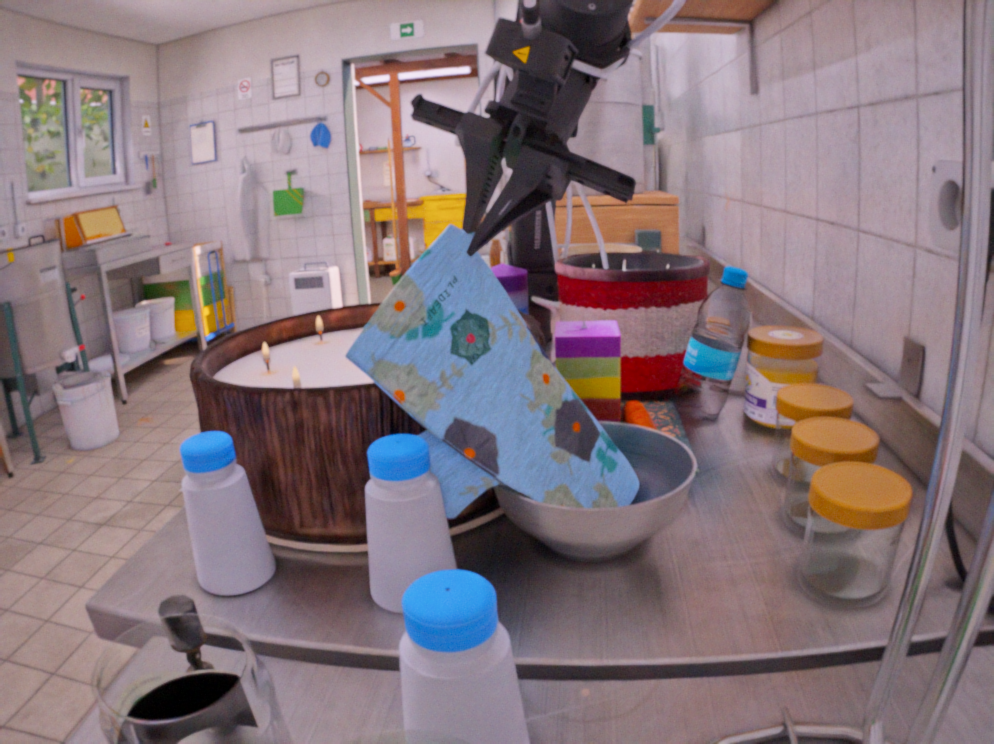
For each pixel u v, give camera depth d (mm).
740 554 453
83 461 2755
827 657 344
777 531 477
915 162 540
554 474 448
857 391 681
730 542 470
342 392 445
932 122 494
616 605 410
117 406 3535
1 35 2849
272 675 352
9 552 1937
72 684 1348
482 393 441
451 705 247
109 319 3396
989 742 252
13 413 3062
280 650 386
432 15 4162
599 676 363
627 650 367
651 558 459
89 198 3831
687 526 497
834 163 756
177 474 2616
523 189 431
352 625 401
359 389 448
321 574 458
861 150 666
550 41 350
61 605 1671
